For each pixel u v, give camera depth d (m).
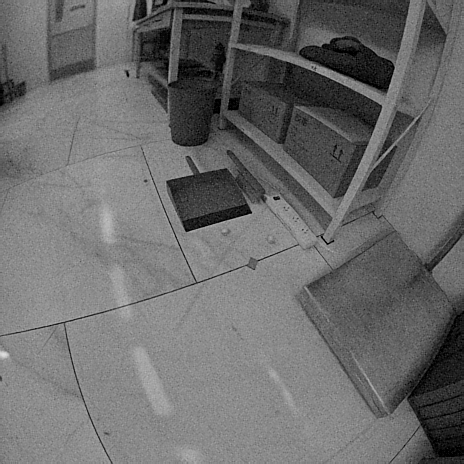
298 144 0.847
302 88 1.140
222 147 1.127
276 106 0.891
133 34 2.916
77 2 1.828
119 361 0.440
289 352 0.516
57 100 1.749
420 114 0.521
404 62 0.322
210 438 0.347
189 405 0.400
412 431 0.303
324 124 0.696
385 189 0.895
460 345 0.376
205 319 0.557
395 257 0.666
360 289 0.569
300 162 0.866
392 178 0.843
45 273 0.545
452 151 0.529
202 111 0.972
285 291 0.638
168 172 0.939
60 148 1.028
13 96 2.346
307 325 0.571
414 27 0.239
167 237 0.715
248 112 1.084
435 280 0.710
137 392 0.398
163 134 1.172
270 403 0.421
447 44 0.316
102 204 0.774
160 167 0.958
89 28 2.429
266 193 0.920
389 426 0.338
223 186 0.910
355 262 0.633
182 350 0.493
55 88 2.261
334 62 0.555
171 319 0.543
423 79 0.519
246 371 0.475
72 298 0.519
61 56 2.525
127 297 0.561
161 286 0.601
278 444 0.343
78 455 0.225
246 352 0.509
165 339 0.505
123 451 0.277
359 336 0.473
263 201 0.877
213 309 0.579
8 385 0.268
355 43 0.486
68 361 0.398
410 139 0.696
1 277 0.478
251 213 0.832
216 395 0.426
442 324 0.484
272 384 0.456
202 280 0.633
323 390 0.444
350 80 0.490
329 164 0.734
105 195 0.807
